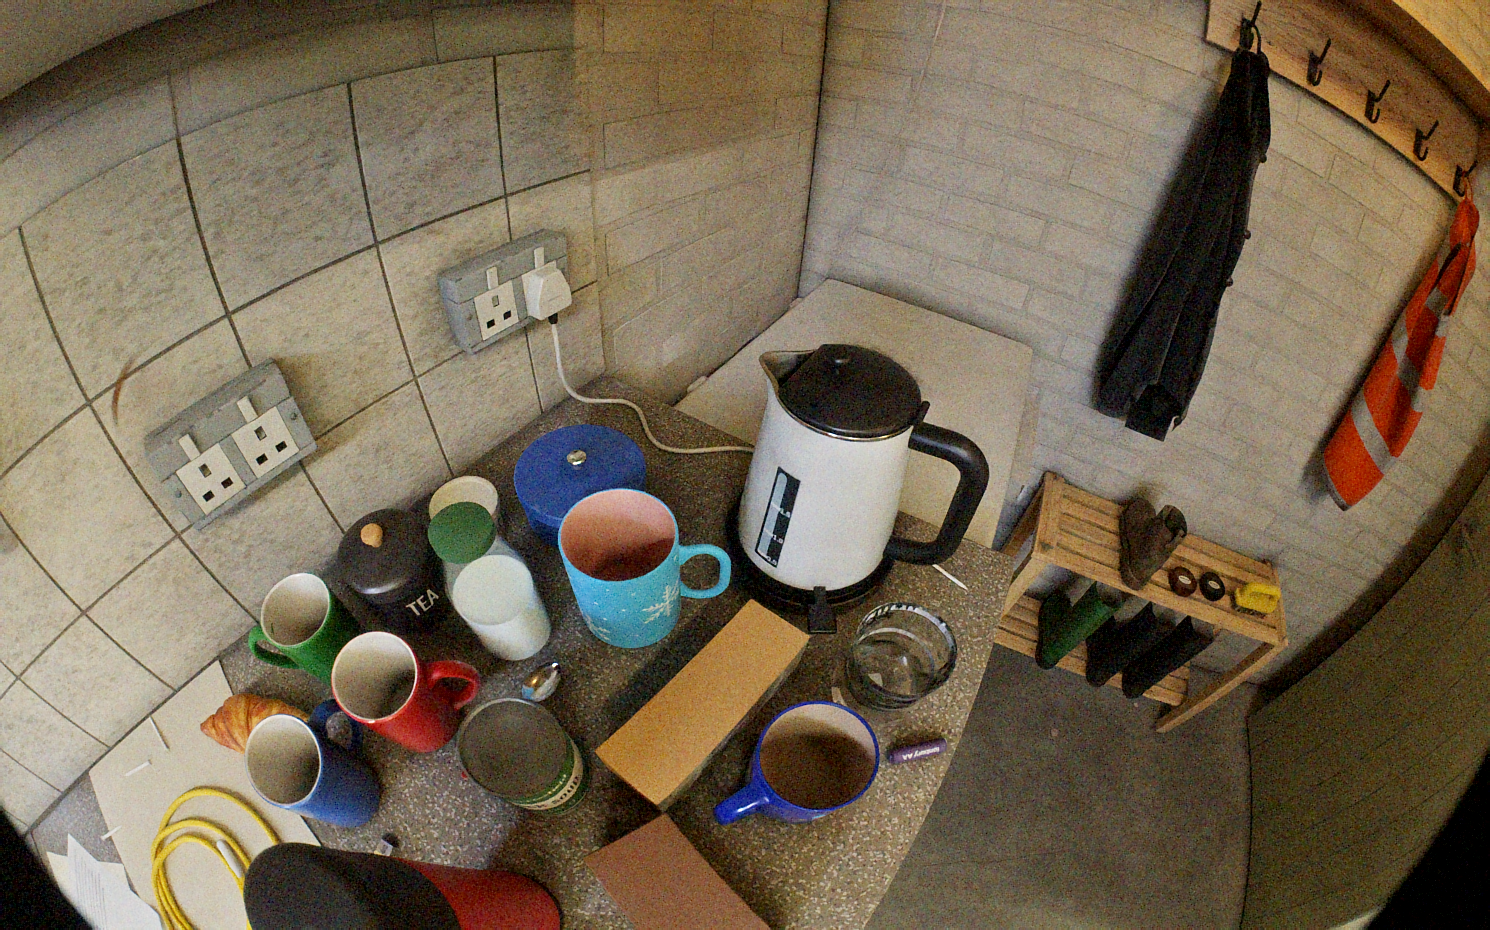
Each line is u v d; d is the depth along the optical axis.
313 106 0.293
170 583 0.256
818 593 0.436
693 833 0.283
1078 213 0.860
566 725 0.351
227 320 0.288
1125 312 0.824
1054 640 1.044
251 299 0.303
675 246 0.812
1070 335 0.978
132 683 0.194
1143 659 0.945
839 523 0.402
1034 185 0.888
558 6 0.453
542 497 0.483
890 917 0.643
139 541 0.227
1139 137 0.719
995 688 1.138
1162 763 0.818
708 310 0.972
